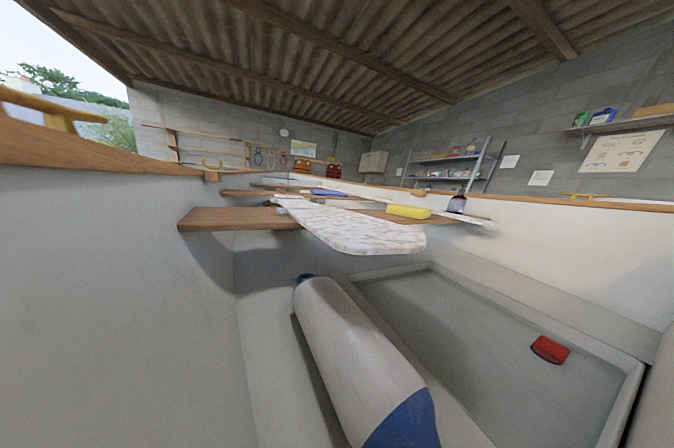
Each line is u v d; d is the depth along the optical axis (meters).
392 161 3.975
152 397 0.138
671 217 0.466
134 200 0.209
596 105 1.602
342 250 0.270
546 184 1.872
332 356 0.222
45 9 1.568
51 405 0.083
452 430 0.213
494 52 1.847
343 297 0.319
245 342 0.302
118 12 1.732
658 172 1.356
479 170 2.364
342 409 0.183
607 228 0.558
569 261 0.607
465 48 1.813
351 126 4.243
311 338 0.261
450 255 0.809
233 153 3.537
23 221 0.089
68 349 0.097
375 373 0.193
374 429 0.159
